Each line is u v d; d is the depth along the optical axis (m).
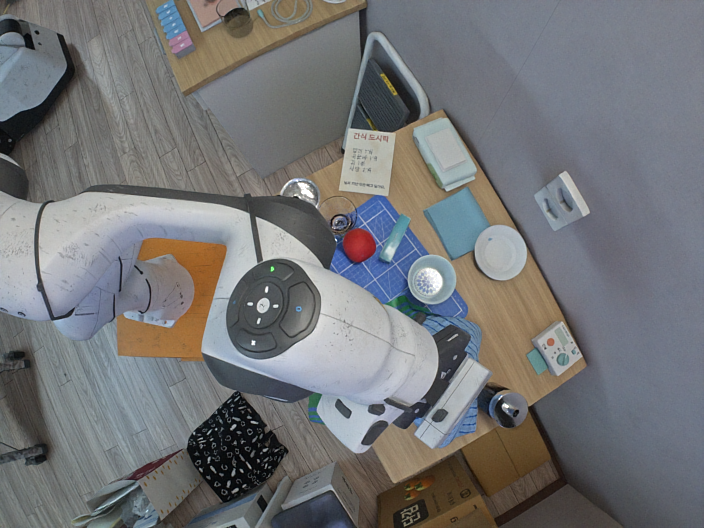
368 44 1.026
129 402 1.535
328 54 1.094
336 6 0.931
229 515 1.227
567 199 0.620
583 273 0.682
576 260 0.686
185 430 1.518
